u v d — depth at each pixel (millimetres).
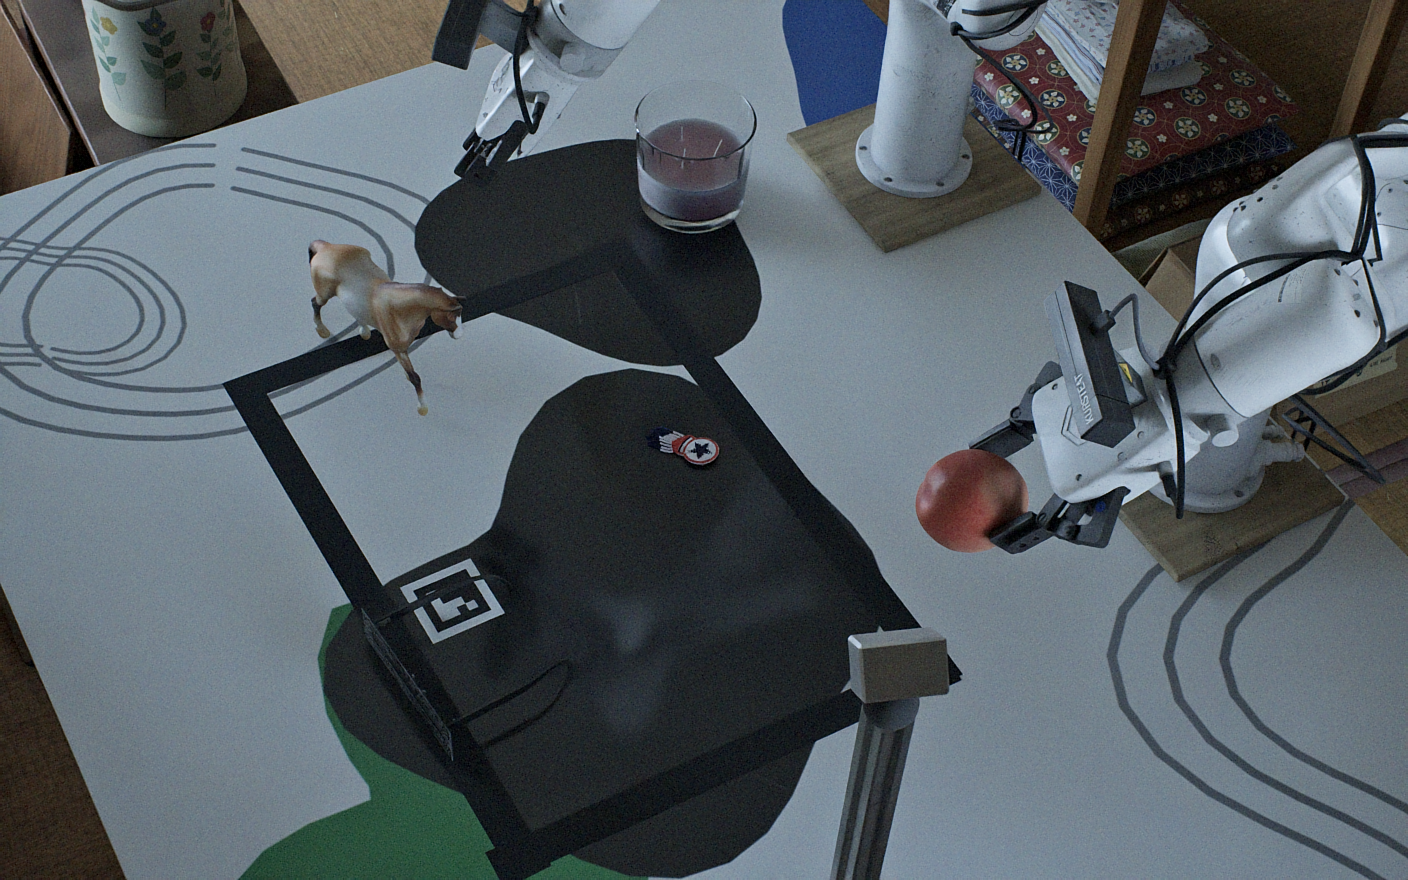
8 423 1903
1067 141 3090
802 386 1978
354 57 3404
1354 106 3099
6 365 1951
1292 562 1859
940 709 1737
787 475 1902
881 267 2093
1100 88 2820
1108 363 1384
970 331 2037
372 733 1696
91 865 2396
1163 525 1866
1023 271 2098
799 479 1899
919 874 1631
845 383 1983
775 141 2216
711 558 1833
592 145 2199
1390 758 1724
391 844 1629
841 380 1985
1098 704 1747
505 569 1815
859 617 1797
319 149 2175
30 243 2062
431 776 1672
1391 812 1689
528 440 1917
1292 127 3389
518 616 1782
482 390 1956
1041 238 2132
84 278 2032
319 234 2089
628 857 1630
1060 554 1854
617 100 2250
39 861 2396
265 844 1624
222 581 1793
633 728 1711
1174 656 1784
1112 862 1646
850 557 1841
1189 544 1852
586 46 1604
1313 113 3415
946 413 1963
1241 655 1788
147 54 2461
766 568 1829
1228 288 1692
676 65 2295
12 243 2061
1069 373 1387
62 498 1847
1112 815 1675
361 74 3375
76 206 2101
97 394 1931
